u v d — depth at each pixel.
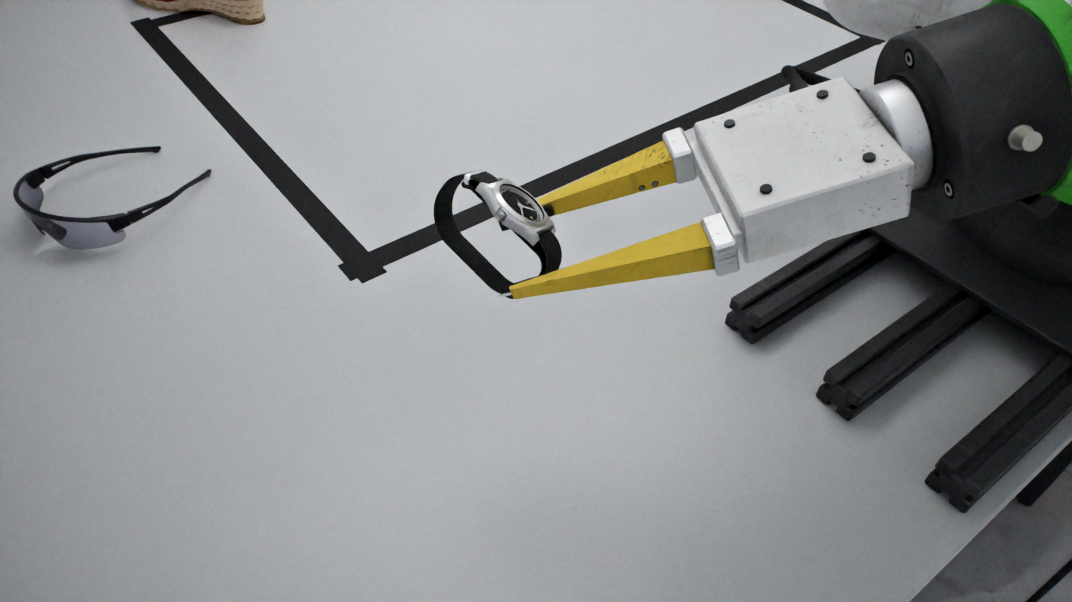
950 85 0.365
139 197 0.723
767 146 0.410
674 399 0.572
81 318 0.615
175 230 0.692
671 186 0.754
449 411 0.560
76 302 0.627
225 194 0.730
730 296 0.649
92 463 0.523
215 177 0.748
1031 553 1.478
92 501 0.503
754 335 0.603
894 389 0.583
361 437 0.542
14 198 0.655
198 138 0.793
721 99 0.869
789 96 0.431
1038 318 0.588
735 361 0.599
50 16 0.972
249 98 0.848
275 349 0.597
